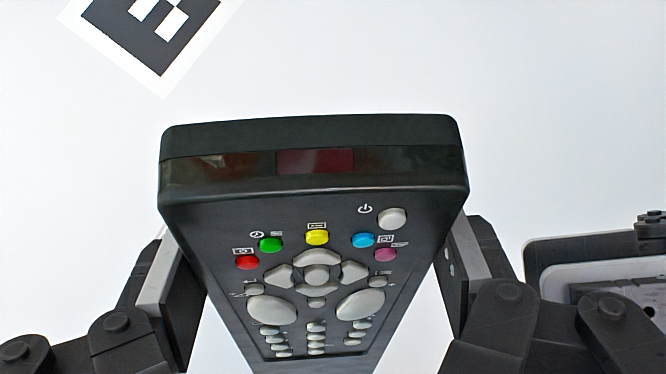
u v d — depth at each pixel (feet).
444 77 1.307
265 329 0.616
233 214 0.382
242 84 1.260
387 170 0.375
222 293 0.511
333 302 0.563
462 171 0.383
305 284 0.511
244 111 1.259
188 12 1.251
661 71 1.362
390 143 0.384
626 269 0.467
